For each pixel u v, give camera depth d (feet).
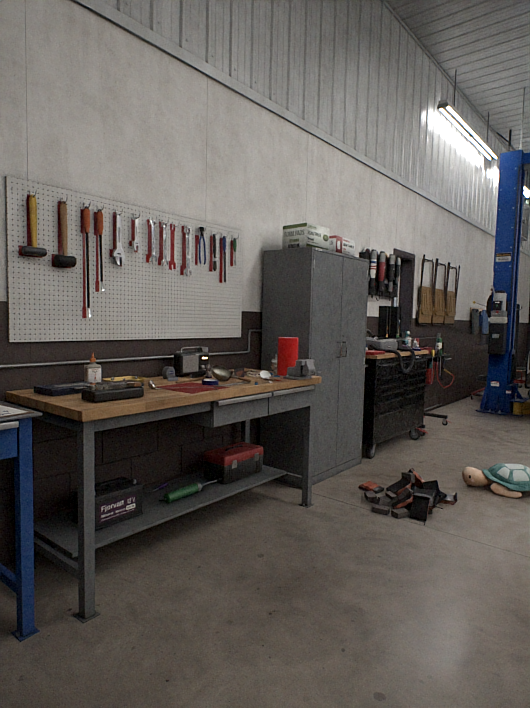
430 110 20.526
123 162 9.201
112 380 8.742
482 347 29.160
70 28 8.229
